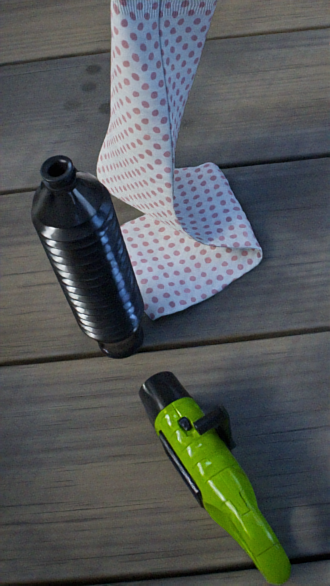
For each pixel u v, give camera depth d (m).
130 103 0.528
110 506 0.515
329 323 0.593
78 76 0.754
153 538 0.502
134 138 0.550
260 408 0.555
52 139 0.708
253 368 0.573
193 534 0.504
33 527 0.507
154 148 0.551
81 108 0.729
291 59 0.757
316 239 0.636
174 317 0.599
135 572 0.490
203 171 0.667
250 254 0.626
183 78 0.555
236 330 0.591
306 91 0.732
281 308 0.601
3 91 0.746
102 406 0.558
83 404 0.559
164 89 0.531
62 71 0.759
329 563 0.491
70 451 0.538
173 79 0.543
